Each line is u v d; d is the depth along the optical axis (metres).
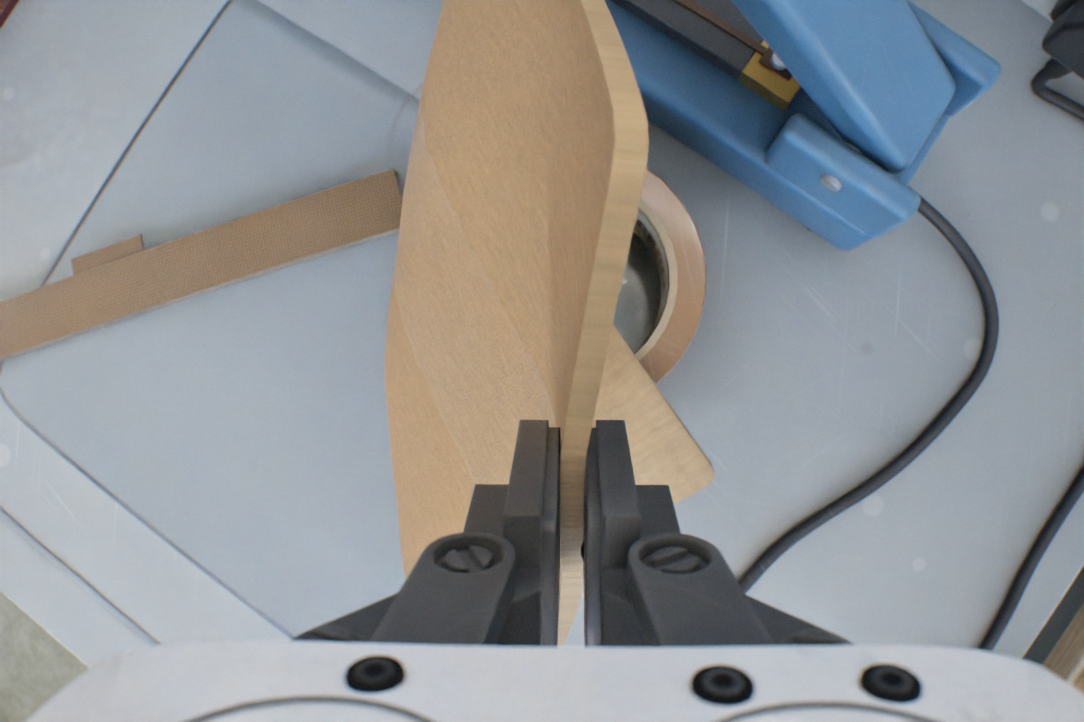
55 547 0.376
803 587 0.353
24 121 0.385
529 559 0.112
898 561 0.351
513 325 0.182
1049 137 0.353
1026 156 0.353
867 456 0.353
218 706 0.064
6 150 0.385
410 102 0.371
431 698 0.065
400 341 0.249
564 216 0.141
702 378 0.359
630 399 0.308
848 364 0.355
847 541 0.353
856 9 0.244
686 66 0.319
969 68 0.273
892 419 0.353
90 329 0.373
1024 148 0.353
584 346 0.115
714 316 0.360
